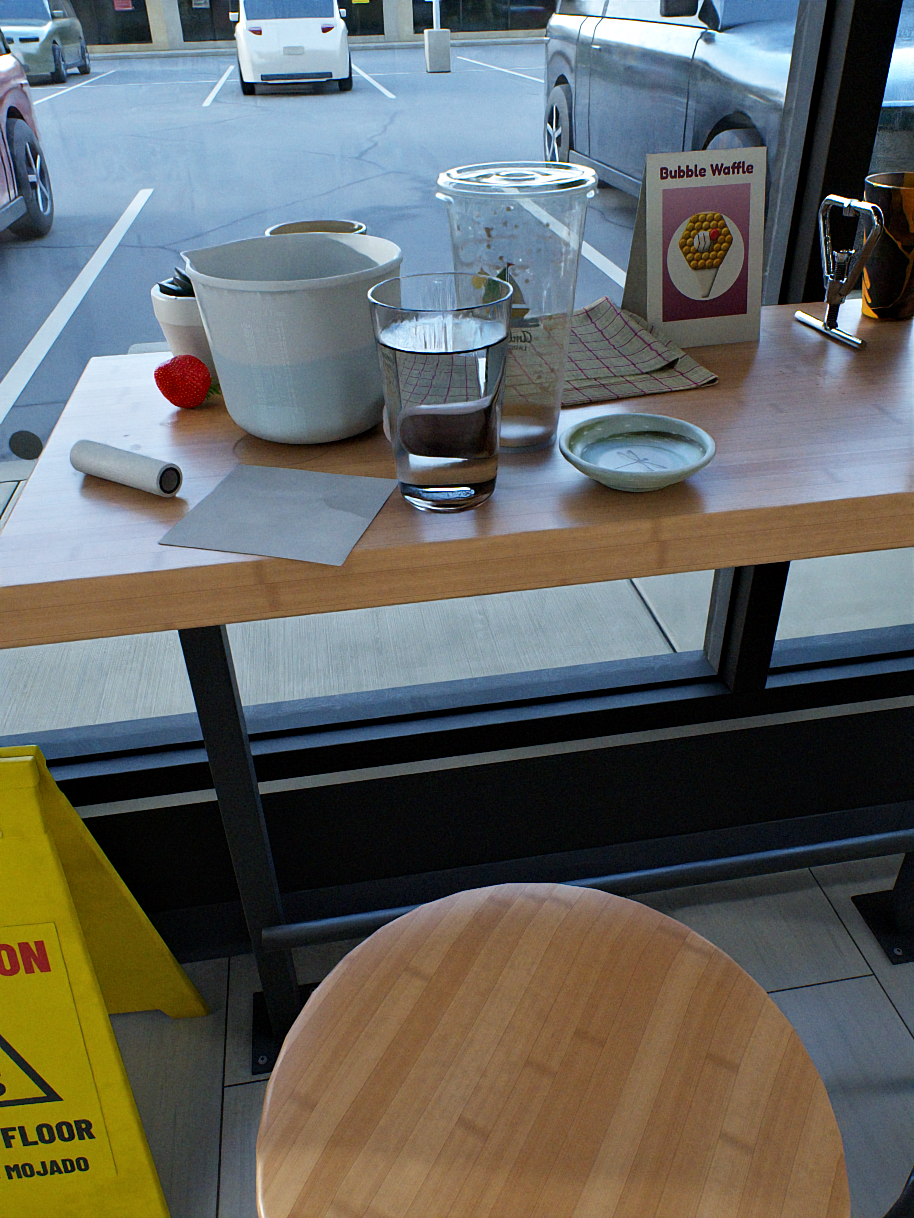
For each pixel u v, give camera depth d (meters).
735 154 0.750
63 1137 0.972
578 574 0.548
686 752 1.316
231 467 0.614
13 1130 0.963
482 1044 0.557
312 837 1.285
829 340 0.803
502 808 1.316
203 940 1.357
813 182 0.949
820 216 0.793
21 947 0.884
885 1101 1.164
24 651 2.034
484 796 1.297
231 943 1.370
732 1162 0.497
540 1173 0.495
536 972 0.597
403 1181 0.493
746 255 0.780
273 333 0.576
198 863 1.276
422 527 0.538
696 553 0.554
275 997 1.195
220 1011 1.292
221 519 0.551
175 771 1.208
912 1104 1.160
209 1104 1.183
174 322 0.702
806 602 2.115
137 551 0.523
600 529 0.535
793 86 0.966
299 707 1.297
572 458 0.557
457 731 1.251
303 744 1.232
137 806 1.213
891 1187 1.081
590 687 1.305
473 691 1.304
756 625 1.237
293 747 1.227
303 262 0.680
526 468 0.601
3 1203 0.998
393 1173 0.497
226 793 0.992
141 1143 0.986
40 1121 0.962
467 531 0.532
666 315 0.782
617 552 0.545
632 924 0.627
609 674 1.328
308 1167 0.501
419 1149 0.507
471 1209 0.481
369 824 1.290
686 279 0.776
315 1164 0.502
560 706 1.284
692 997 0.578
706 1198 0.482
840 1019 1.258
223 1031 1.267
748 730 1.313
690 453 0.583
